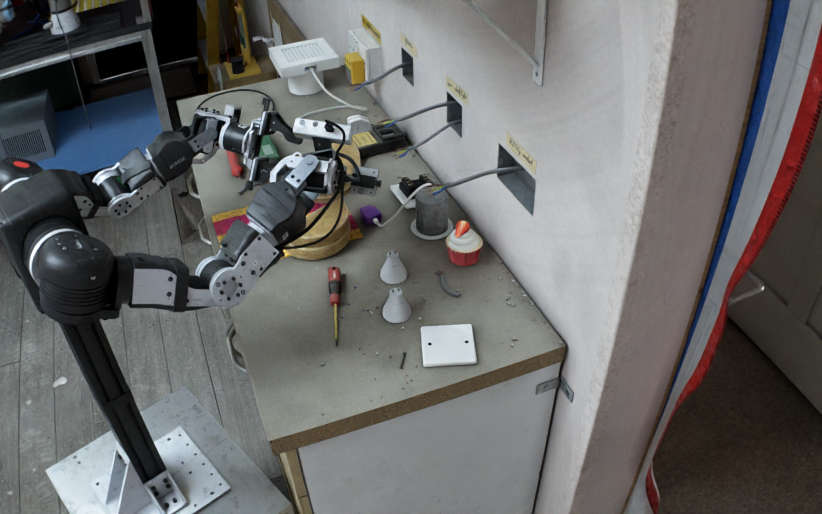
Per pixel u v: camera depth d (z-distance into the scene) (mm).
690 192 877
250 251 1016
